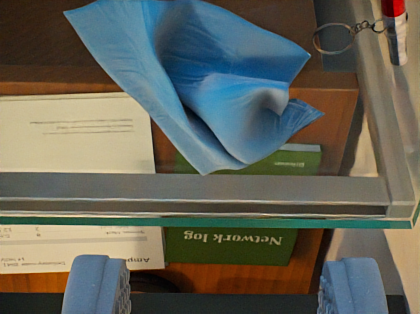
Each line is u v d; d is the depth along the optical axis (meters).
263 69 0.521
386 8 0.477
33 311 0.695
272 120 0.547
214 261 1.033
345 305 0.166
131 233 1.001
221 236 0.995
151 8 0.468
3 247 1.015
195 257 1.026
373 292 0.169
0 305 0.697
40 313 0.694
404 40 0.497
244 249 1.016
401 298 0.721
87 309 0.164
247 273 1.077
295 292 1.113
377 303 0.167
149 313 0.699
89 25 0.494
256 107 0.534
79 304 0.166
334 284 0.172
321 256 1.107
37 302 0.700
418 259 0.693
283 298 0.715
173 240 0.999
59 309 0.697
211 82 0.500
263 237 0.999
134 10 0.477
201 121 0.530
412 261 0.709
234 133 0.512
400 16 0.480
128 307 0.186
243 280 1.088
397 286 0.752
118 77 0.525
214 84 0.498
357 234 0.908
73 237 1.004
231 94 0.494
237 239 1.000
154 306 0.704
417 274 0.695
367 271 0.175
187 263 1.057
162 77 0.494
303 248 1.039
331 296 0.171
